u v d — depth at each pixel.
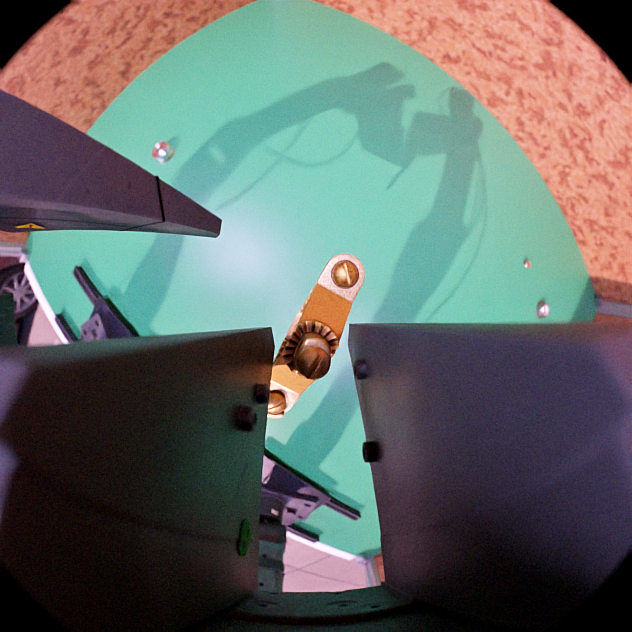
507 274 0.388
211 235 0.076
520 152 0.349
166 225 0.058
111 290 0.379
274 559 0.232
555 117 0.203
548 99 0.183
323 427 0.421
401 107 0.341
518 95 0.236
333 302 0.096
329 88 0.334
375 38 0.306
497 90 0.267
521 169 0.355
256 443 0.058
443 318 0.397
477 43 0.191
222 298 0.386
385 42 0.308
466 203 0.369
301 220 0.372
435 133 0.349
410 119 0.345
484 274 0.388
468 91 0.327
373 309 0.393
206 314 0.389
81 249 0.364
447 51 0.261
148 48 0.246
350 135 0.351
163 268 0.377
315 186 0.364
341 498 0.449
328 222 0.373
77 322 0.385
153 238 0.369
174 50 0.295
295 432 0.421
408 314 0.395
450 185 0.364
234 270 0.380
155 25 0.193
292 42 0.309
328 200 0.368
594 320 0.406
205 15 0.246
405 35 0.282
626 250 0.223
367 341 0.066
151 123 0.332
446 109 0.339
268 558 0.231
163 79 0.312
